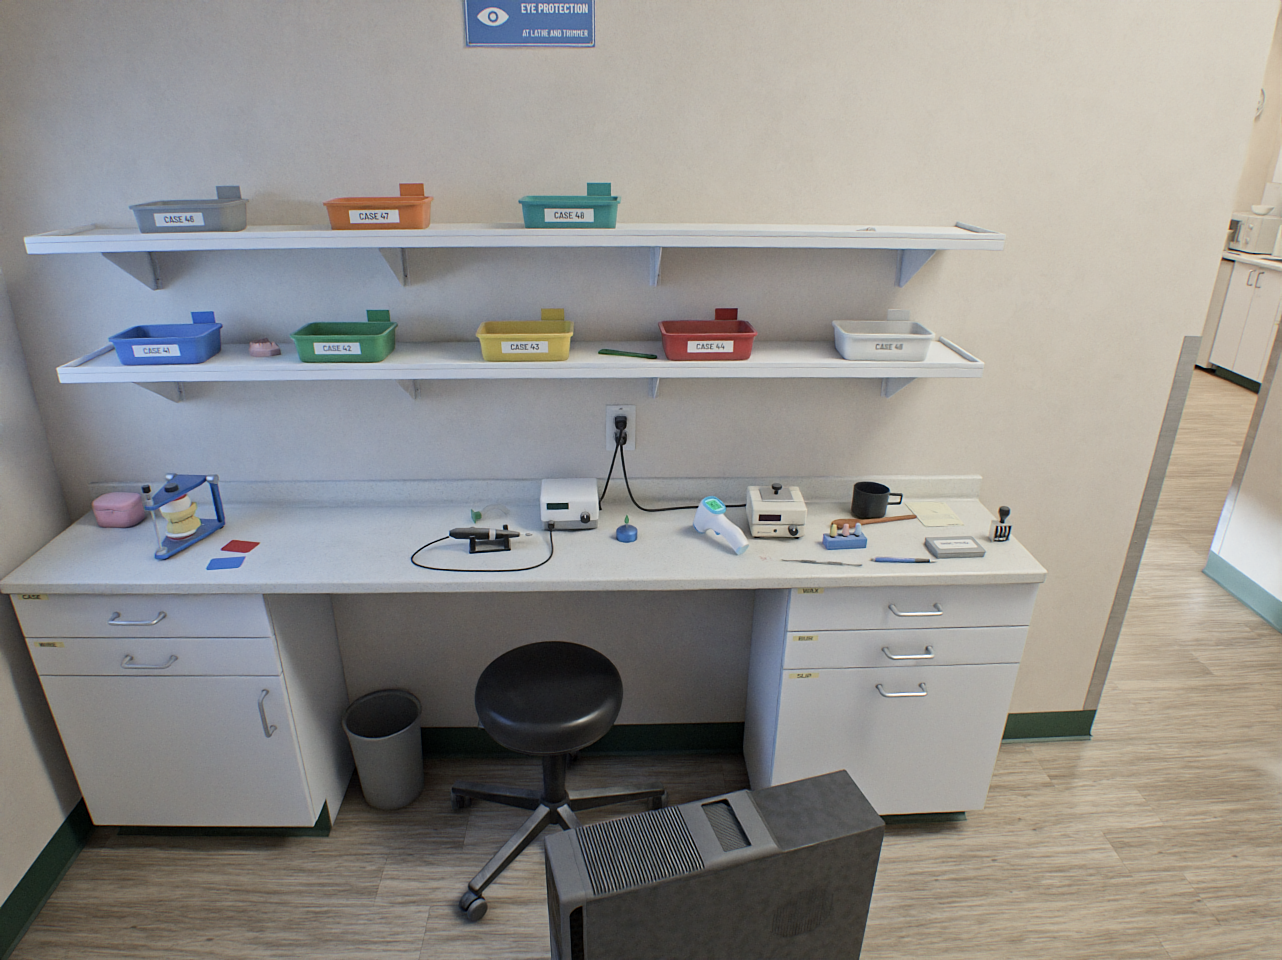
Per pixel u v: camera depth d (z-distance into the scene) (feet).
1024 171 5.699
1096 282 6.036
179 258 5.707
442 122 5.433
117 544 5.809
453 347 5.863
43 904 5.910
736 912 4.770
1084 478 6.688
